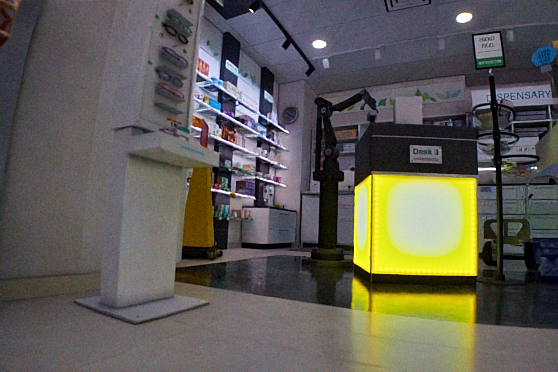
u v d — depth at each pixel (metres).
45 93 1.098
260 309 1.153
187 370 0.624
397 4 3.341
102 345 0.706
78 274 1.213
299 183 5.138
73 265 1.203
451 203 1.864
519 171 2.078
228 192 3.759
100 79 1.312
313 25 3.861
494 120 2.065
